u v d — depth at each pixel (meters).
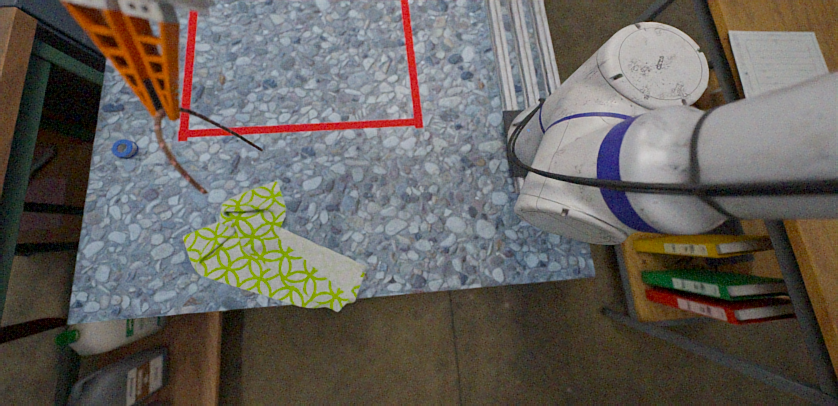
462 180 0.624
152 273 0.558
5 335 0.920
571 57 1.612
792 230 0.632
